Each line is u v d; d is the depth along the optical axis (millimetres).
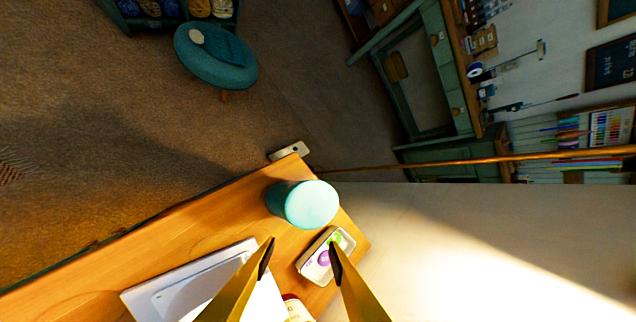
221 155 947
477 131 1339
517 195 445
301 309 278
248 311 188
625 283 236
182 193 837
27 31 601
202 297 180
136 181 744
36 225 593
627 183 1371
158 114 798
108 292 190
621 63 1038
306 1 1364
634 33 951
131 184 734
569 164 1416
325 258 364
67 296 174
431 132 1988
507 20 1180
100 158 686
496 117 1586
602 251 276
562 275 270
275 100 1159
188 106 868
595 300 233
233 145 986
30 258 583
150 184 770
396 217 567
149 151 773
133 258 202
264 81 1119
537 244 323
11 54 580
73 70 657
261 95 1102
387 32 1261
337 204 270
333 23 1538
